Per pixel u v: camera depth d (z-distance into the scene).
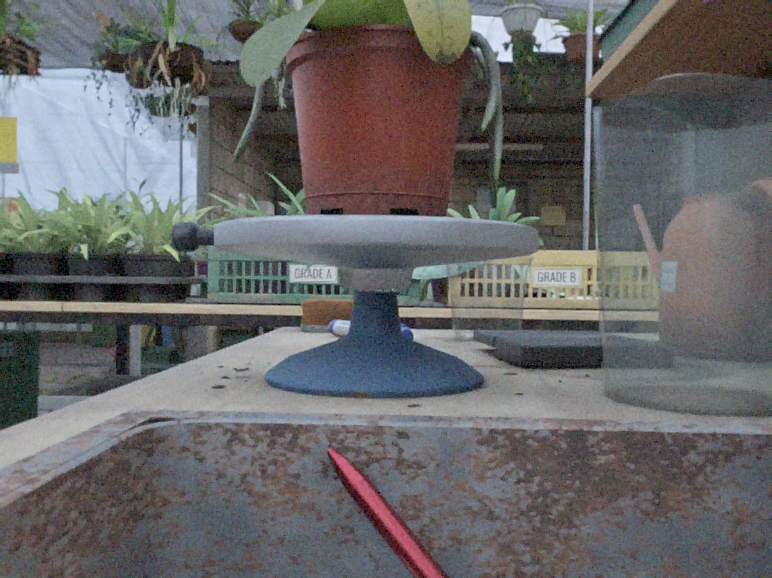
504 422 0.301
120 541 0.255
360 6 0.377
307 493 0.295
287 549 0.294
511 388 0.409
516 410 0.340
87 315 1.729
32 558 0.198
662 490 0.290
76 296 1.780
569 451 0.292
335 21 0.393
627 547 0.289
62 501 0.216
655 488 0.290
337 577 0.293
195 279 1.951
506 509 0.292
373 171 0.386
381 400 0.363
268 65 0.306
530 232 0.387
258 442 0.297
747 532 0.288
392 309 0.421
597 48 5.009
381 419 0.303
